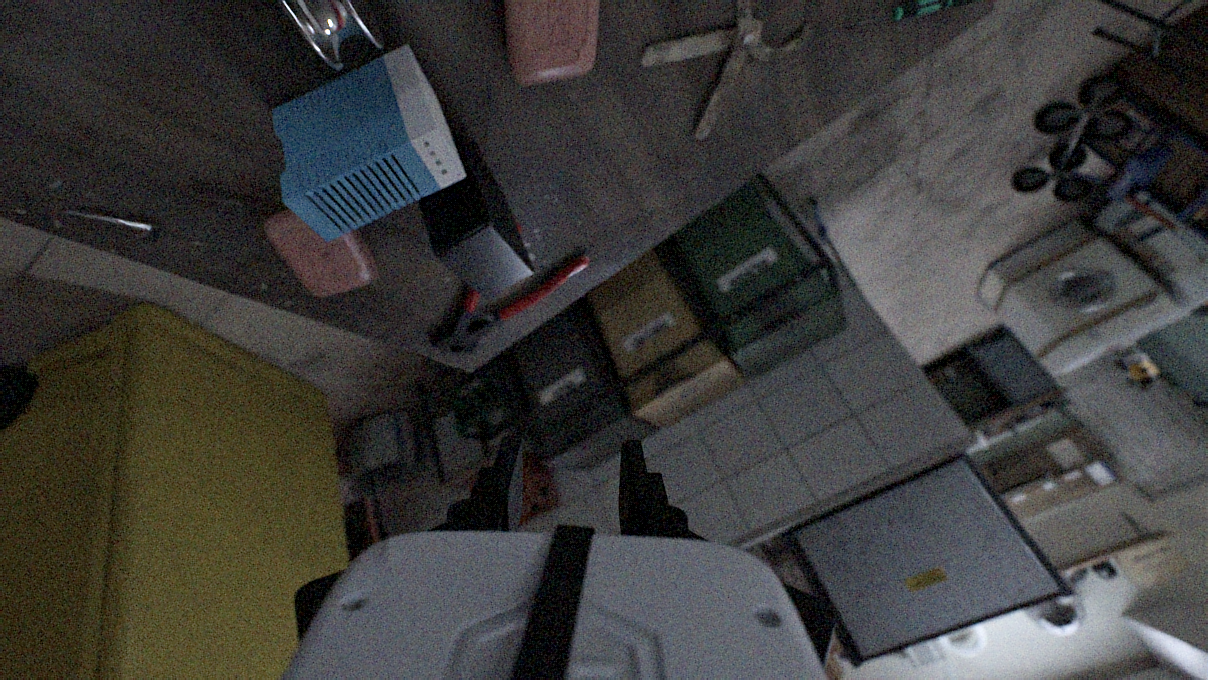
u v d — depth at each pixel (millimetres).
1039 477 5438
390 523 2724
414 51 342
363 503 3114
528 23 327
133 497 1189
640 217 568
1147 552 4806
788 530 1951
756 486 1866
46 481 1299
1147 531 4905
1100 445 5390
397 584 107
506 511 163
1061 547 5338
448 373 2387
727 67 433
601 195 518
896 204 2565
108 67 291
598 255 599
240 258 428
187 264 415
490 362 2238
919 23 478
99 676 1018
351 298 513
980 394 6008
